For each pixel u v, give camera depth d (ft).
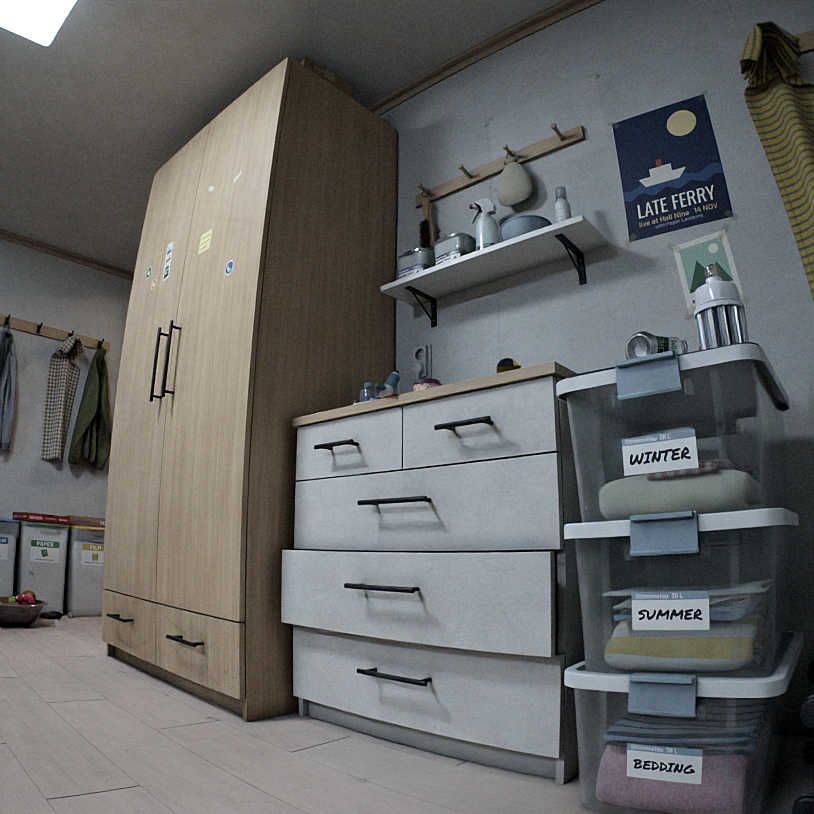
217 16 5.949
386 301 6.712
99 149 8.204
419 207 6.879
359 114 6.832
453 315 6.256
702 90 4.719
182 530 5.465
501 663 3.569
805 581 3.628
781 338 4.043
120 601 6.254
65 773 2.859
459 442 4.107
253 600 4.769
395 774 3.459
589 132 5.494
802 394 3.878
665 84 4.985
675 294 4.687
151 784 2.949
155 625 5.599
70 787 2.679
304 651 4.765
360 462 4.707
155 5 5.635
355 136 6.710
